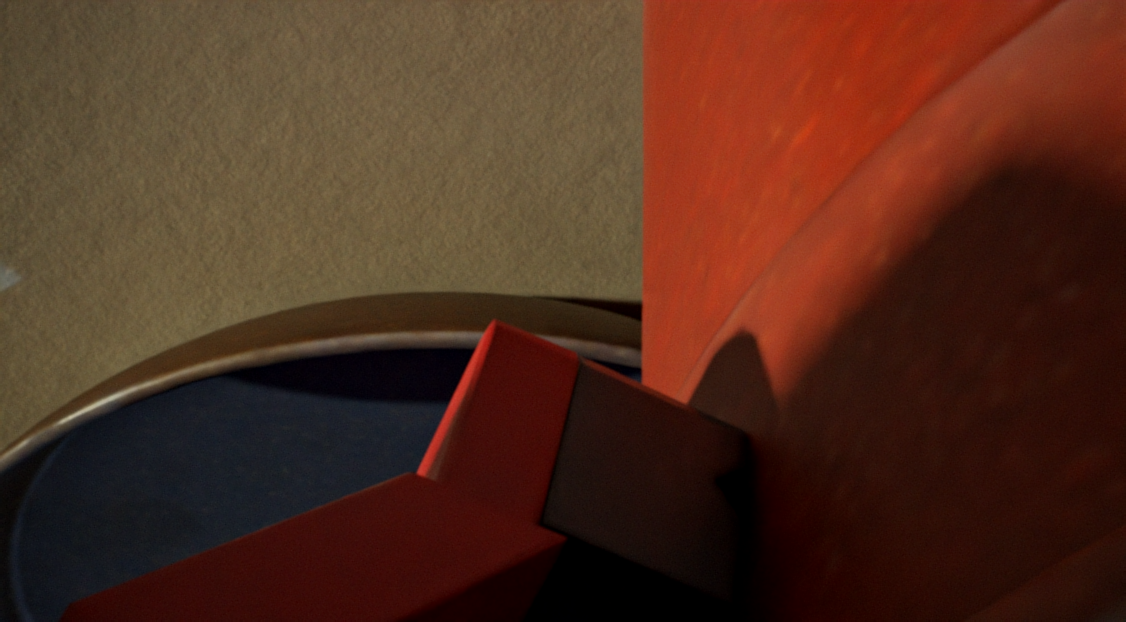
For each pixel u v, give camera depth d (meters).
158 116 0.242
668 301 0.127
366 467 0.289
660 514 0.083
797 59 0.114
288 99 0.241
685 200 0.128
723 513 0.086
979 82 0.089
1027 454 0.072
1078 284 0.075
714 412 0.099
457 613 0.073
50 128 0.242
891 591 0.075
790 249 0.097
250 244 0.260
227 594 0.066
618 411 0.089
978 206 0.084
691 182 0.127
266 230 0.258
